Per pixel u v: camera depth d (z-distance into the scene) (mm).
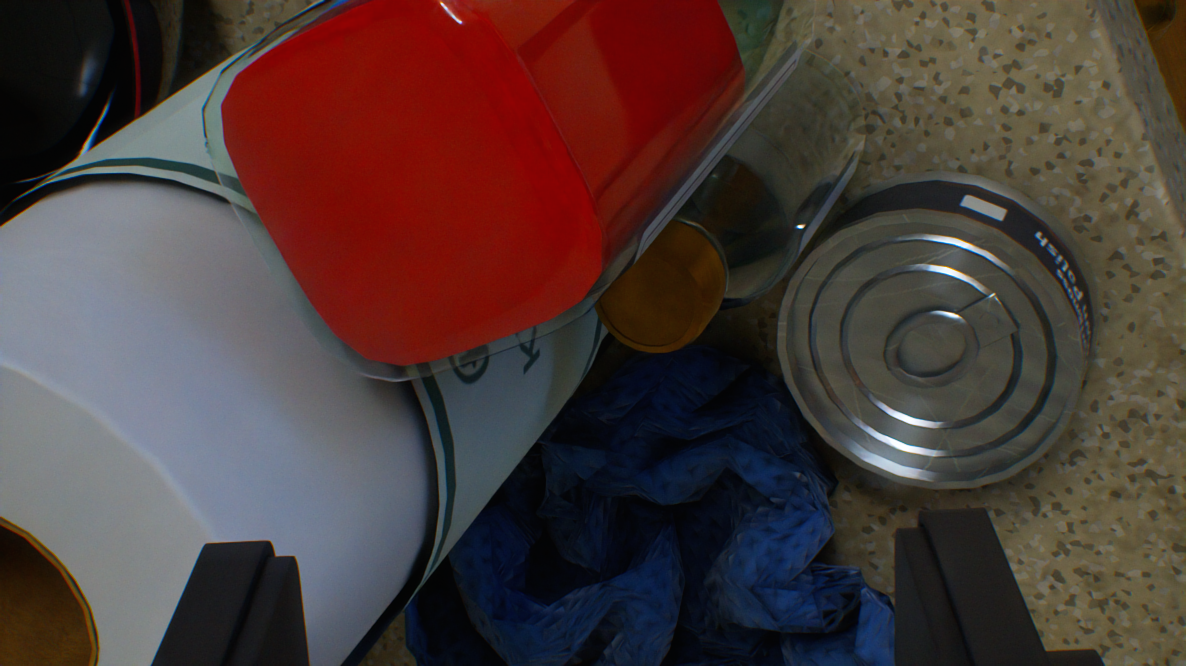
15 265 366
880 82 503
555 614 567
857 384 516
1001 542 550
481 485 427
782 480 538
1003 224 488
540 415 455
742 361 539
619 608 557
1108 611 547
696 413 544
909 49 496
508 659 570
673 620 556
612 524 569
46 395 337
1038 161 497
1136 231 496
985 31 487
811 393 523
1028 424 504
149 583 348
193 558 342
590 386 575
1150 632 545
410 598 424
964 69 493
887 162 512
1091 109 487
